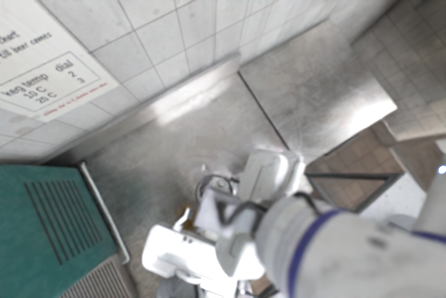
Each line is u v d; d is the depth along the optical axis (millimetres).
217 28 398
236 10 381
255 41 533
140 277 523
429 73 965
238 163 572
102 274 500
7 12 198
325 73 618
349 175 805
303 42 633
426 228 151
